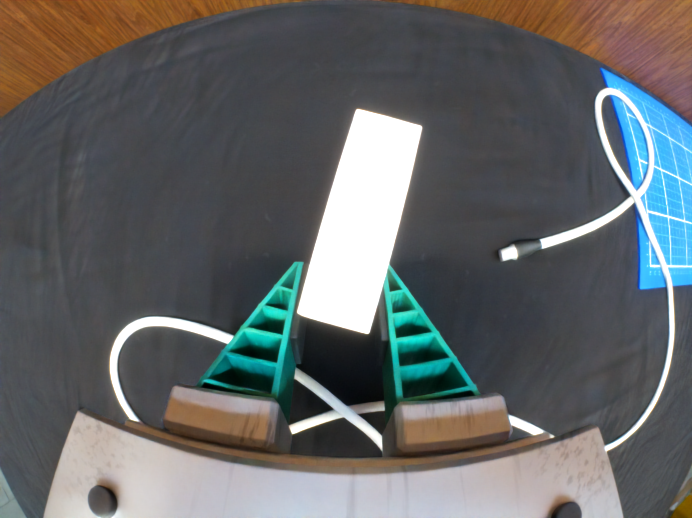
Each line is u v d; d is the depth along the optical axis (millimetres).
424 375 71
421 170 167
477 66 169
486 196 166
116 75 172
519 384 161
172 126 169
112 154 169
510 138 167
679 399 156
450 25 171
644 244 161
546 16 145
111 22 139
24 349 164
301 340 85
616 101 165
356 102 168
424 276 164
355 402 162
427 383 74
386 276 95
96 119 171
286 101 169
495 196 166
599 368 161
